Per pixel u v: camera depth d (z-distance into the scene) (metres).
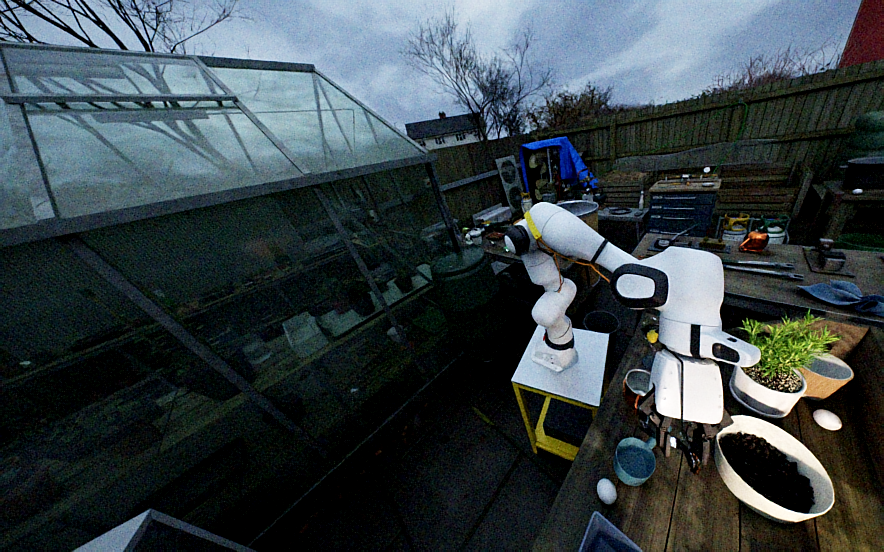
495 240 2.312
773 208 3.289
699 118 4.132
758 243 1.241
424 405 1.734
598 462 0.596
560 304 0.877
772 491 0.484
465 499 1.224
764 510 0.458
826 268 1.046
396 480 1.355
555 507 0.538
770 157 3.830
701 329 0.365
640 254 1.468
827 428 0.566
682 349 0.376
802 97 3.368
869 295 0.846
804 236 2.813
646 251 1.488
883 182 1.800
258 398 1.059
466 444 1.458
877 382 0.549
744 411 0.638
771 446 0.537
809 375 0.601
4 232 0.605
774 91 3.473
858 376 0.612
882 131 2.566
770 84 3.488
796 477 0.494
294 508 1.236
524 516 1.133
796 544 0.438
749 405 0.629
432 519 1.181
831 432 0.568
